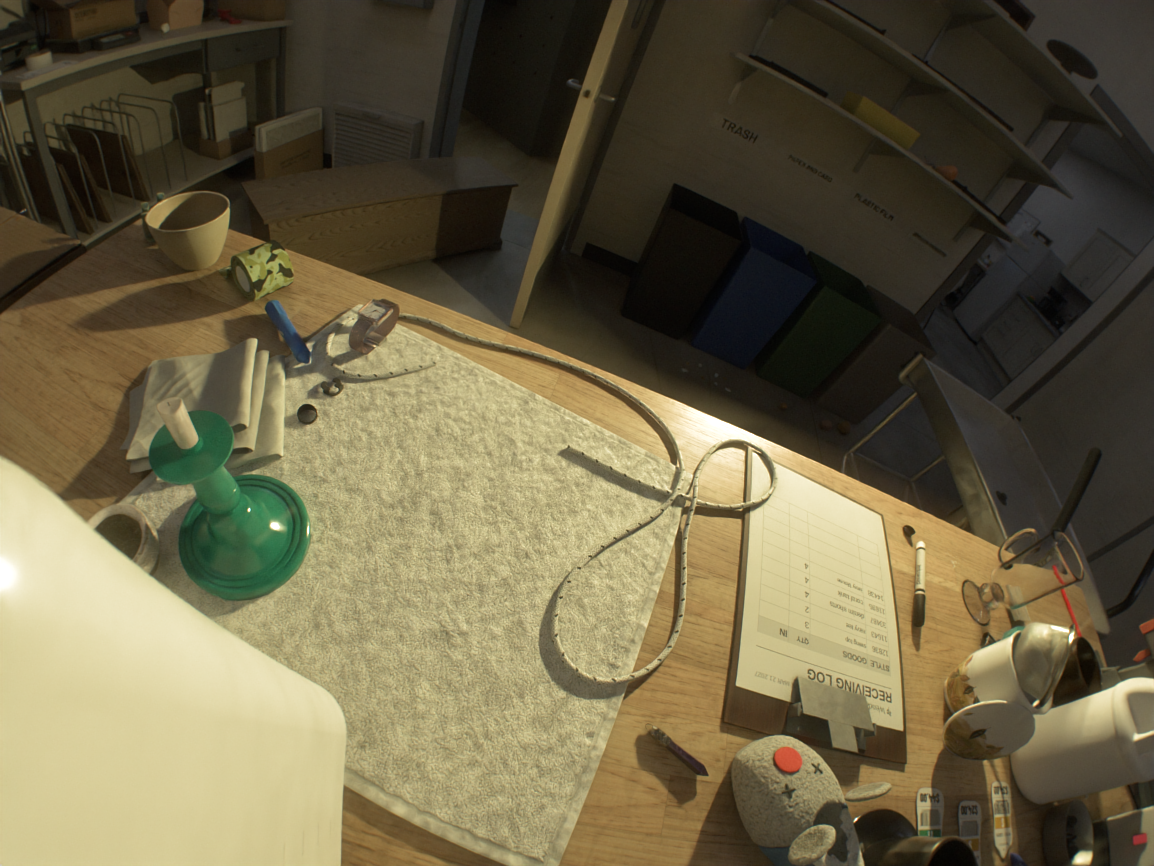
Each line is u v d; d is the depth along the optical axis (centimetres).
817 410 232.5
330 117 218.3
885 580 46.3
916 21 127.9
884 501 56.1
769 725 32.1
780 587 41.4
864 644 39.7
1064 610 55.6
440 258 212.6
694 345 228.5
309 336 43.5
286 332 40.5
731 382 221.1
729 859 24.6
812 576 43.5
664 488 44.9
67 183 111.6
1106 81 104.9
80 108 131.2
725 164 199.7
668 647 34.3
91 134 125.9
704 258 193.2
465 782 24.1
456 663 29.0
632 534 40.3
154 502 27.8
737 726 31.6
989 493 92.3
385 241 180.1
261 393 35.6
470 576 33.4
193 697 6.9
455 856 21.2
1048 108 127.4
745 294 200.5
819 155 183.7
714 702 32.7
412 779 23.3
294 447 35.0
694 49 165.3
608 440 46.6
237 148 200.4
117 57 100.0
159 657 6.1
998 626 47.8
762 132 184.1
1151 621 38.7
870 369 209.5
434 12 171.4
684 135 194.7
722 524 44.8
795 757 26.8
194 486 21.9
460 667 28.9
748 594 39.9
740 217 216.7
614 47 115.9
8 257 33.8
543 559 36.2
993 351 441.9
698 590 39.1
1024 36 93.2
